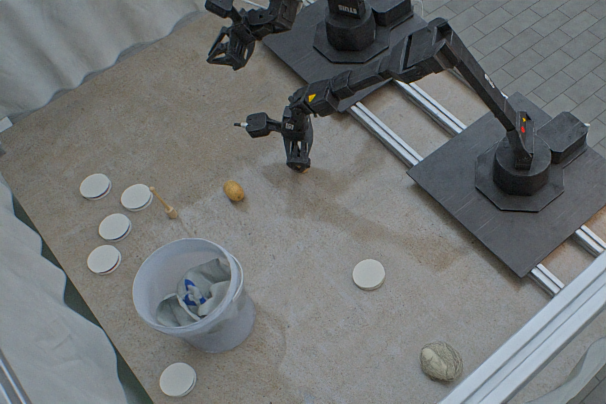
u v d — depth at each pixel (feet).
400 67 3.230
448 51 3.134
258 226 4.194
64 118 4.657
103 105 4.717
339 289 3.972
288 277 4.012
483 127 4.453
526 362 1.719
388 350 3.778
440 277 4.014
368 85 3.452
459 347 3.788
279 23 3.682
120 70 4.893
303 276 4.015
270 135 4.568
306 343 3.798
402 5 4.873
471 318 3.879
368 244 4.129
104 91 4.786
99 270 3.988
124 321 3.863
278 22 3.669
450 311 3.901
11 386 1.763
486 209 4.120
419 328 3.846
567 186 4.211
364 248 4.114
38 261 3.727
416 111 4.678
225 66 4.906
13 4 4.060
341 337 3.817
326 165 4.437
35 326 2.965
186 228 4.187
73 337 3.306
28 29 4.244
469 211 4.113
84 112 4.684
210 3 3.536
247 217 4.228
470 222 4.072
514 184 4.015
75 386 2.825
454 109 4.688
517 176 3.940
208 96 4.754
